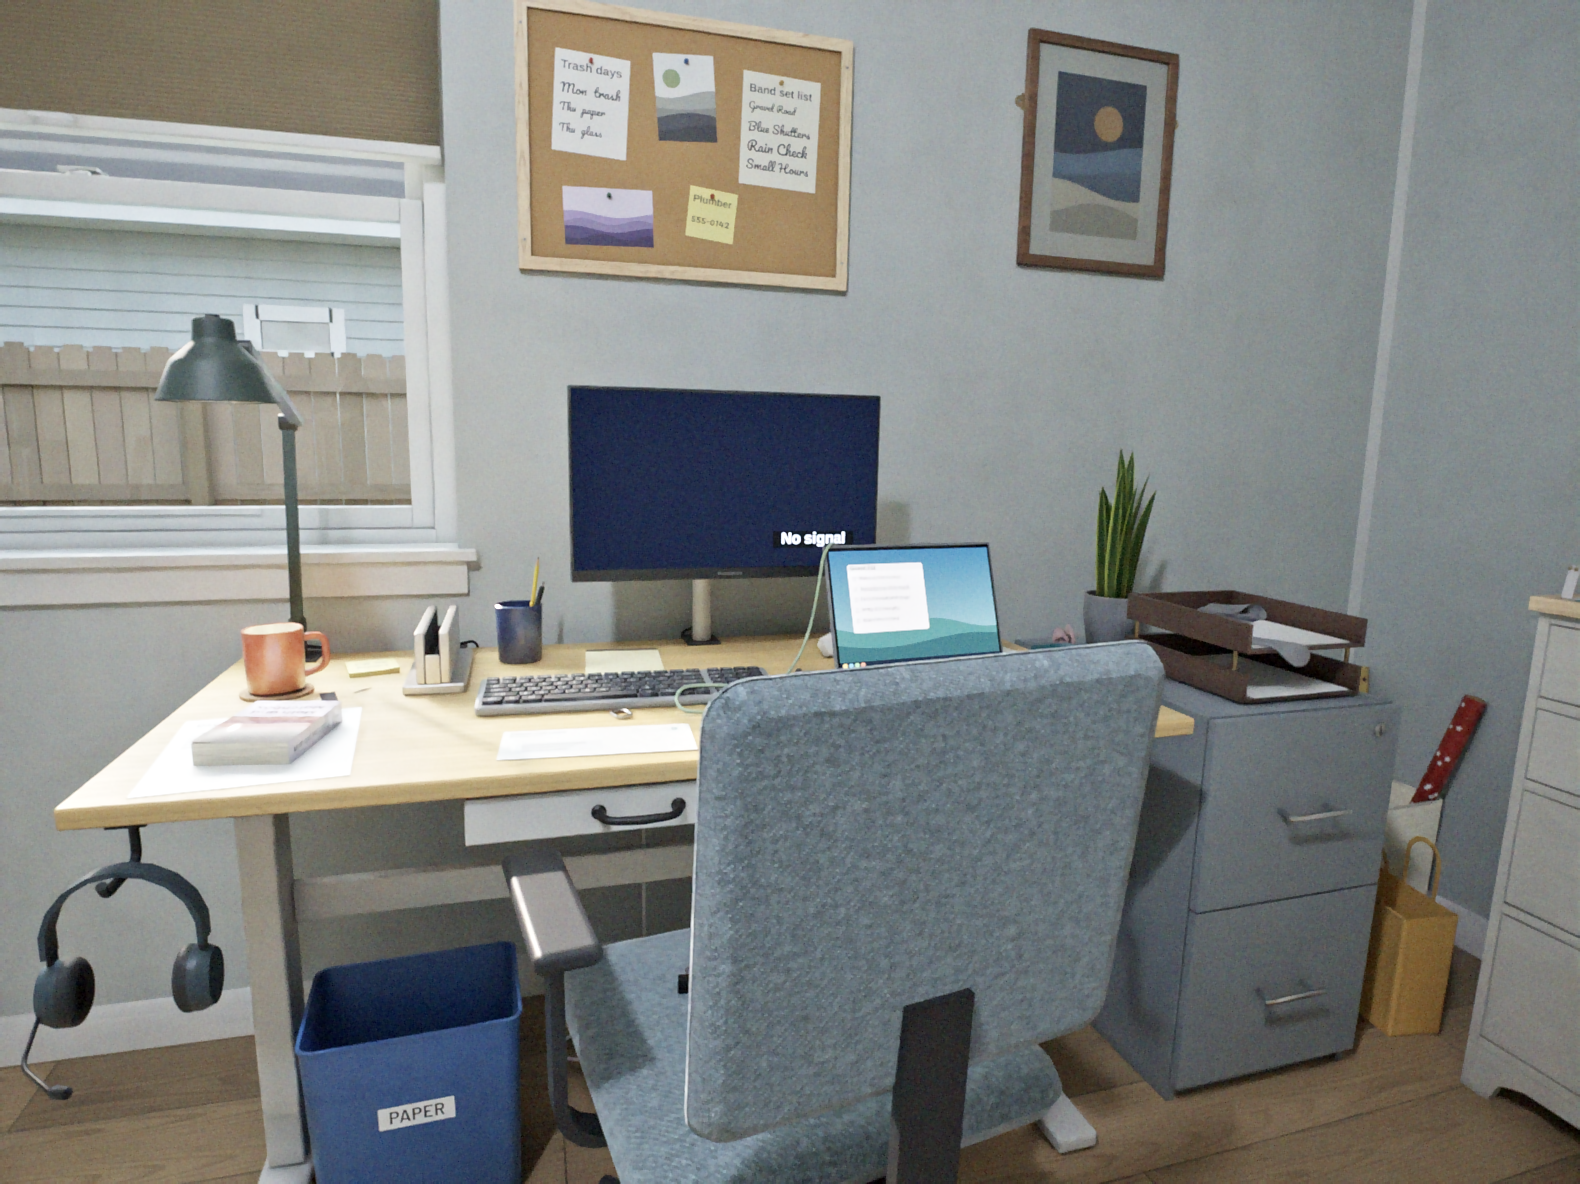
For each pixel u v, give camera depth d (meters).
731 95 1.657
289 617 1.598
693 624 1.719
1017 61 1.812
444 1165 1.278
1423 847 2.059
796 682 0.638
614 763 1.075
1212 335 2.049
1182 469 2.084
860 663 1.439
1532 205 1.870
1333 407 2.181
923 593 1.501
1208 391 2.070
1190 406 2.062
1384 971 1.747
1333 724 1.497
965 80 1.788
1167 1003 1.548
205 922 0.945
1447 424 2.069
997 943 0.777
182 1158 1.382
